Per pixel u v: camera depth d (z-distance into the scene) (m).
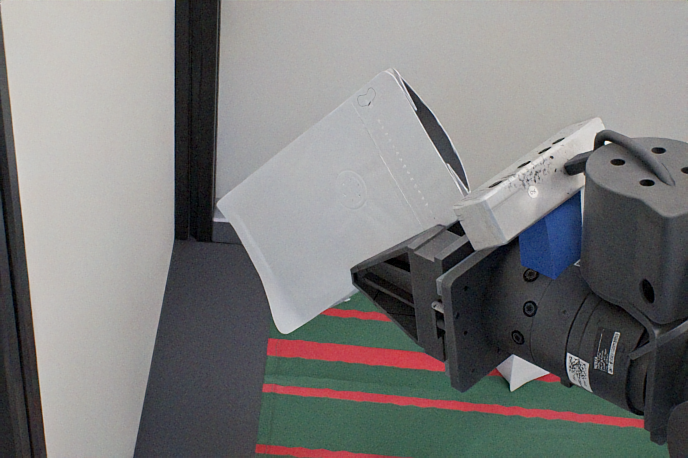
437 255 0.748
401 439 1.100
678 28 1.079
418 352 1.159
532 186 0.706
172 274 1.193
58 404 0.713
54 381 0.695
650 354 0.677
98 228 0.787
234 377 1.127
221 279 1.194
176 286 1.184
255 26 1.095
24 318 0.446
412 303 0.811
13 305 0.440
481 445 1.103
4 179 0.404
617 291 0.683
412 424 1.110
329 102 1.145
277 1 1.078
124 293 0.925
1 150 0.396
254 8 1.084
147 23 0.908
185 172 1.163
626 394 0.707
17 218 0.421
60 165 0.654
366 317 1.179
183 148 1.145
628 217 0.662
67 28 0.638
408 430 1.106
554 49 1.098
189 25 1.061
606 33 1.085
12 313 0.427
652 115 1.139
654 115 1.139
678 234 0.646
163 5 0.982
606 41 1.090
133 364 1.013
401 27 1.090
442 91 1.131
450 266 0.752
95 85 0.730
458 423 1.115
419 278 0.765
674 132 1.150
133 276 0.964
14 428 0.453
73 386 0.755
